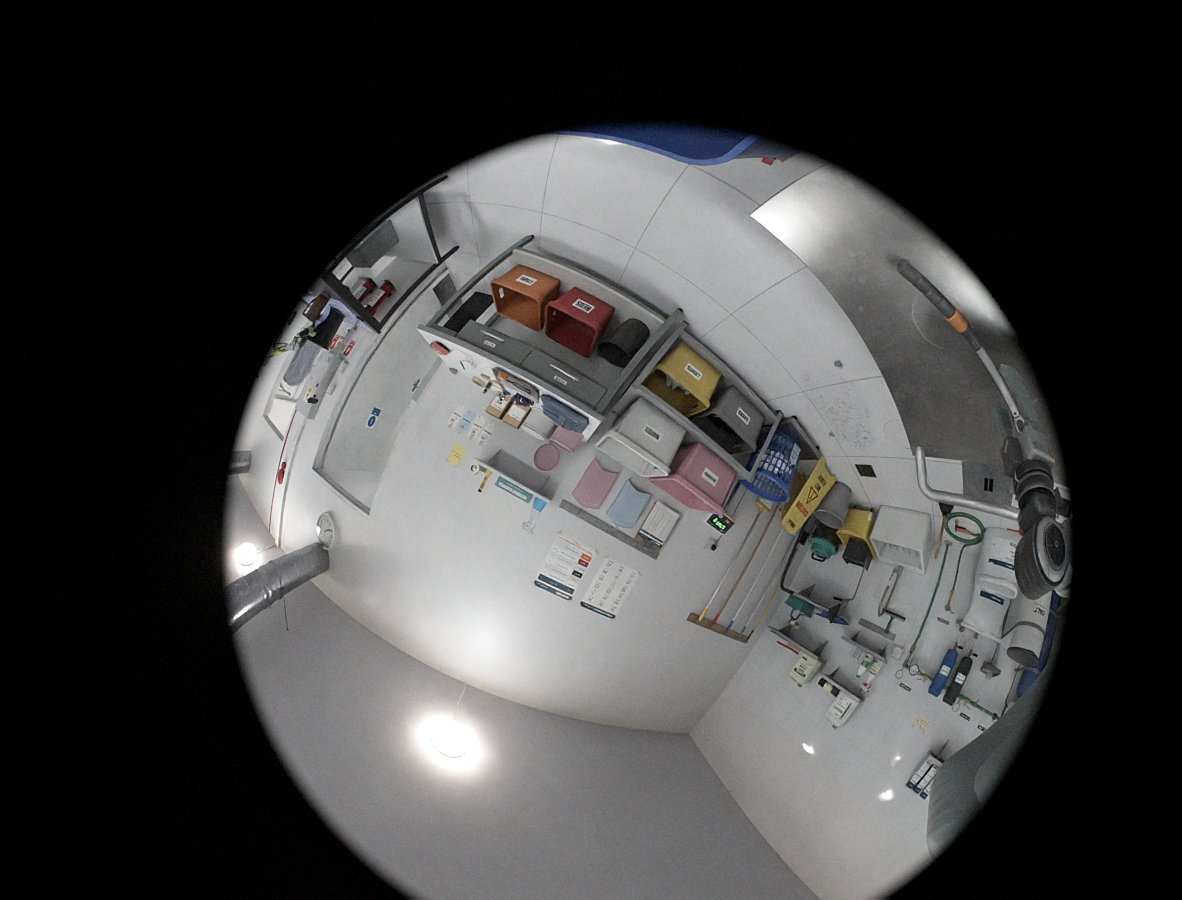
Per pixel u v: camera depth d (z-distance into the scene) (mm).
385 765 545
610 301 1008
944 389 157
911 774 636
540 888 394
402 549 1316
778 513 2332
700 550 2110
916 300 84
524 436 1487
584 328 1291
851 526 1796
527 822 835
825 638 1986
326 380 594
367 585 1220
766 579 2460
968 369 89
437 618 1500
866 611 1741
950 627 970
